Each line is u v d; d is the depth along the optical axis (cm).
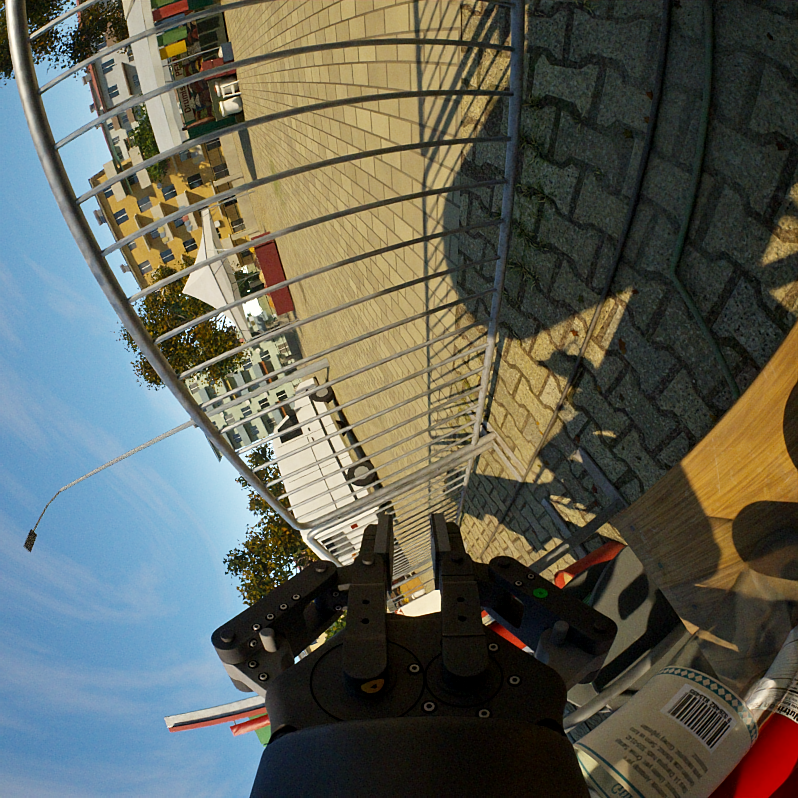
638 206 61.5
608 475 109.7
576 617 9.3
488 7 56.7
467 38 70.8
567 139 68.1
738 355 53.2
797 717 5.5
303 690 7.1
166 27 23.5
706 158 40.7
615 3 31.9
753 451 16.7
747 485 17.6
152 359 63.5
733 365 55.1
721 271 50.0
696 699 9.0
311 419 105.5
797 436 13.0
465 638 8.3
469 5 60.6
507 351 141.2
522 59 51.3
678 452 77.8
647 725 9.5
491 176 100.8
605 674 35.2
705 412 66.1
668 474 25.3
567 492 138.6
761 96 22.6
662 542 27.9
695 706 8.7
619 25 35.6
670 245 58.9
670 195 52.7
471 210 119.8
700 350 62.4
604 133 58.3
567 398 117.3
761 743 6.2
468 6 61.2
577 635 8.8
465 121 95.9
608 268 78.4
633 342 80.9
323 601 12.3
